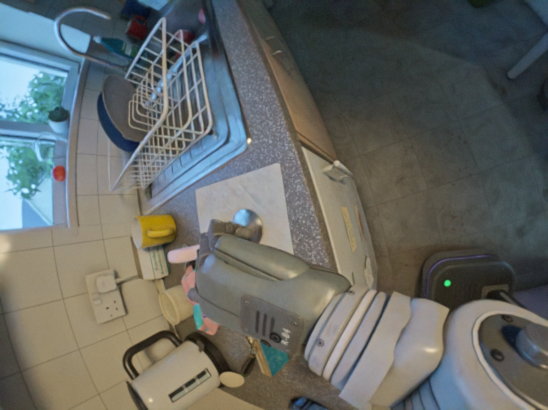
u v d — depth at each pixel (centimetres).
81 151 46.4
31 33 35.1
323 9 101.9
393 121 88.7
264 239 30.2
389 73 86.1
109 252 47.6
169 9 52.0
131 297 48.6
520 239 52.4
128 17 63.6
